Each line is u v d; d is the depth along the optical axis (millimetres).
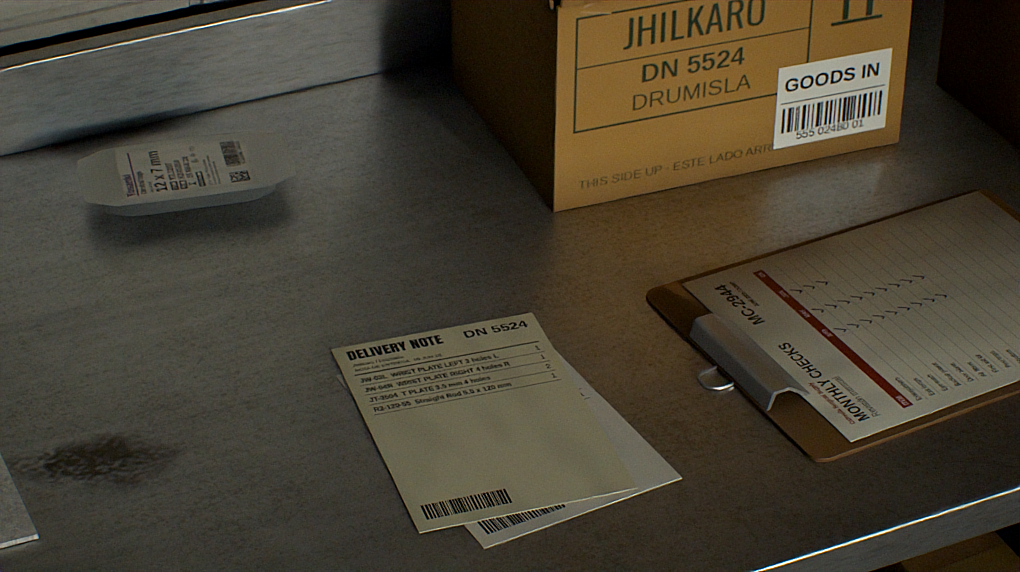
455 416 1712
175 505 1633
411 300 1831
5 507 1621
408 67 2116
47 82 1975
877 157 2004
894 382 1745
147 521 1619
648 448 1687
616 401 1732
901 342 1785
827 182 1971
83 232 1902
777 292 1836
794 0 1908
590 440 1692
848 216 1930
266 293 1836
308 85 2082
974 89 2052
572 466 1668
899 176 1980
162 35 1998
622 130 1913
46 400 1725
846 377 1749
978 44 2030
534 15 1881
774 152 1980
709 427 1709
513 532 1613
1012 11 1975
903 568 2207
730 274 1855
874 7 1941
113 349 1776
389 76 2103
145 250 1882
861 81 1974
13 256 1874
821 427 1704
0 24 1978
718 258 1880
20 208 1930
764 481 1660
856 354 1772
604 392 1741
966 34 2043
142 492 1644
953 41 2063
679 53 1895
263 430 1701
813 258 1873
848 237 1898
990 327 1801
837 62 1955
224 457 1676
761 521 1626
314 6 2045
